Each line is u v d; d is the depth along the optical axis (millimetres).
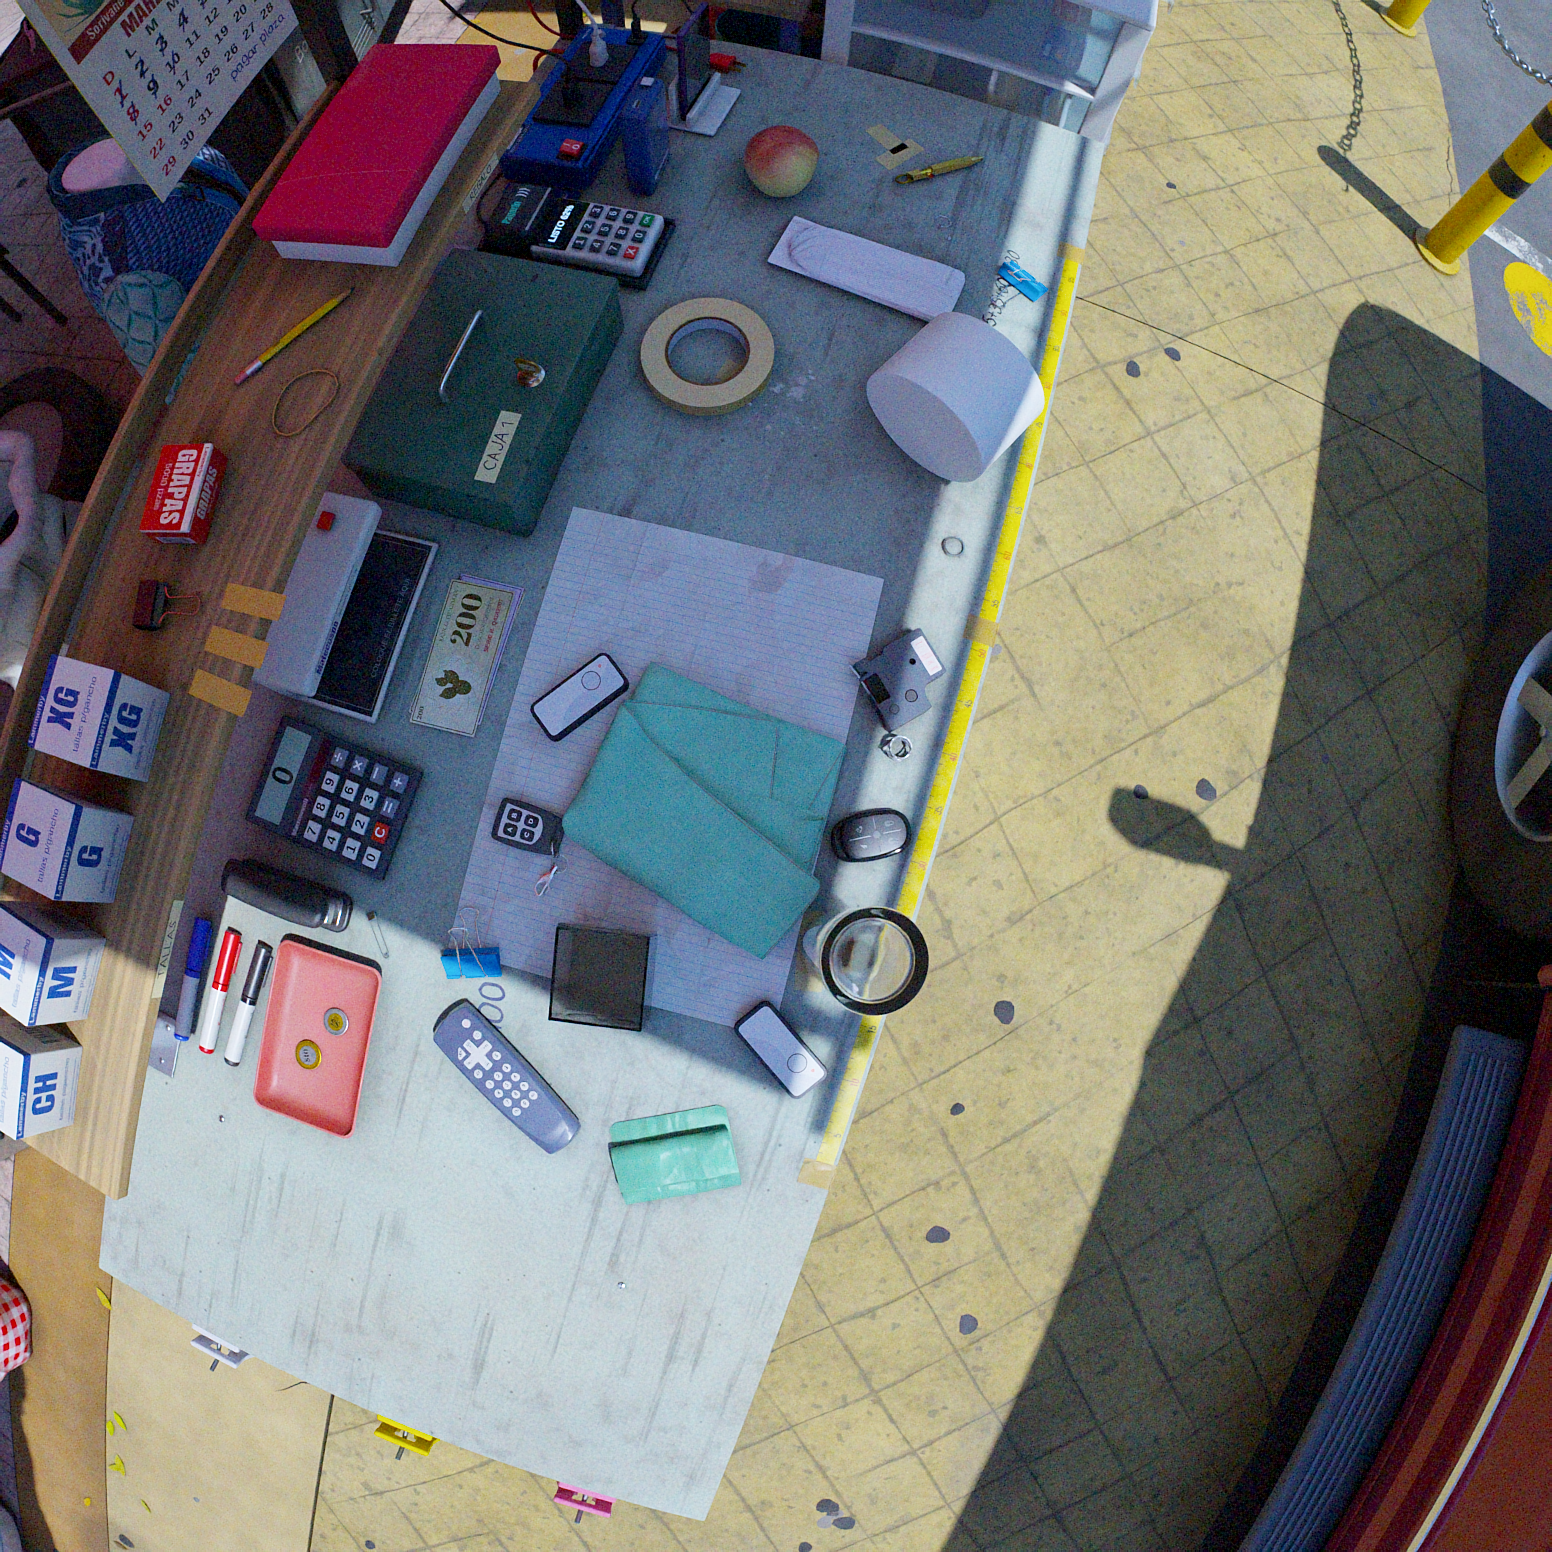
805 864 888
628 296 966
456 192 655
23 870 511
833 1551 1499
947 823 1674
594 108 936
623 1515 1501
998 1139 1612
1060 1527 1511
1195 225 1849
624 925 889
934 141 1005
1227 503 1762
